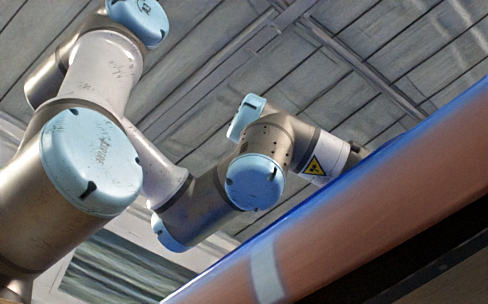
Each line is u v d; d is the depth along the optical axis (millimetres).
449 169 526
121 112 655
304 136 868
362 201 574
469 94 545
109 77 657
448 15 2635
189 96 2794
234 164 784
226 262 672
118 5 718
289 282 600
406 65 2803
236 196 789
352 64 2742
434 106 2970
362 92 2884
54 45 2591
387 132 3063
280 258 614
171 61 2683
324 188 661
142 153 820
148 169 822
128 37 710
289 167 883
